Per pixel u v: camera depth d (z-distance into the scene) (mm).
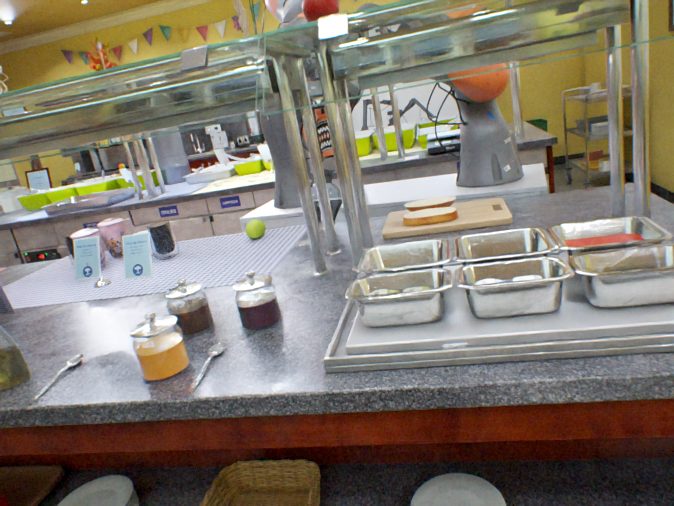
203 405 796
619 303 755
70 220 3242
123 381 898
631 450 1044
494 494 963
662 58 3896
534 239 988
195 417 807
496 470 1086
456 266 1056
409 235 1431
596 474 1027
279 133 1957
